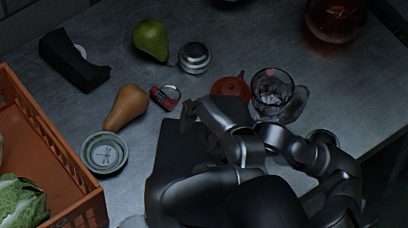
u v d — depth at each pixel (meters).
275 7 1.999
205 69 1.928
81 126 1.911
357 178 1.624
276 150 1.553
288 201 1.306
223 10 2.016
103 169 1.836
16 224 1.661
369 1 2.889
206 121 1.513
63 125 1.919
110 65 1.983
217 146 1.534
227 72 1.927
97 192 1.649
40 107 1.768
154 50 1.941
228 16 2.005
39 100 1.962
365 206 2.351
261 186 1.331
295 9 1.987
